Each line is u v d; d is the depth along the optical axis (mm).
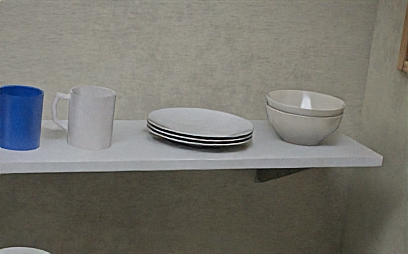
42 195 2114
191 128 2025
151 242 2233
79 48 2044
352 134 2321
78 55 2048
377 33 2241
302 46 2211
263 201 2296
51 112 2066
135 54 2088
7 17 1977
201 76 2152
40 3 1990
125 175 2163
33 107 1840
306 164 1995
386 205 2225
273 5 2158
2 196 2085
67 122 2061
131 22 2064
